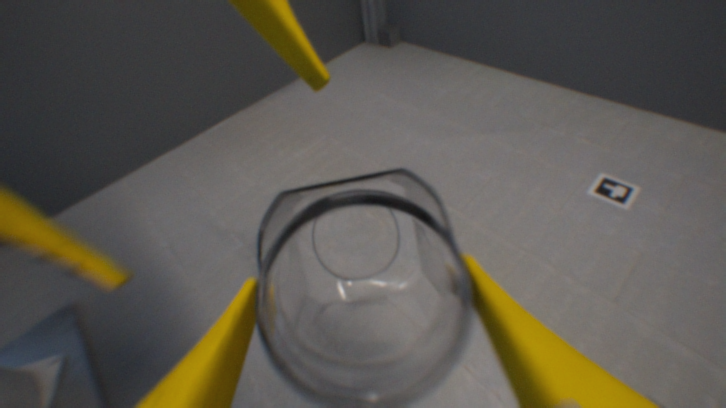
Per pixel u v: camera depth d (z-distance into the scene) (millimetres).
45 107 430
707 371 261
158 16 467
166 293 380
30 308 392
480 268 99
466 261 105
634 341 282
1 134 414
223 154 544
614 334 287
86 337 357
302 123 572
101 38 436
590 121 473
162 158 561
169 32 485
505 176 426
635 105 476
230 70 574
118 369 328
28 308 393
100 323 366
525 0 498
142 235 447
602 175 405
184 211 466
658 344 278
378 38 723
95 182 513
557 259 341
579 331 293
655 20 405
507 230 372
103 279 73
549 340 70
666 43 411
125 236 450
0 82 392
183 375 73
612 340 284
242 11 112
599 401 56
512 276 335
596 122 469
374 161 480
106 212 488
